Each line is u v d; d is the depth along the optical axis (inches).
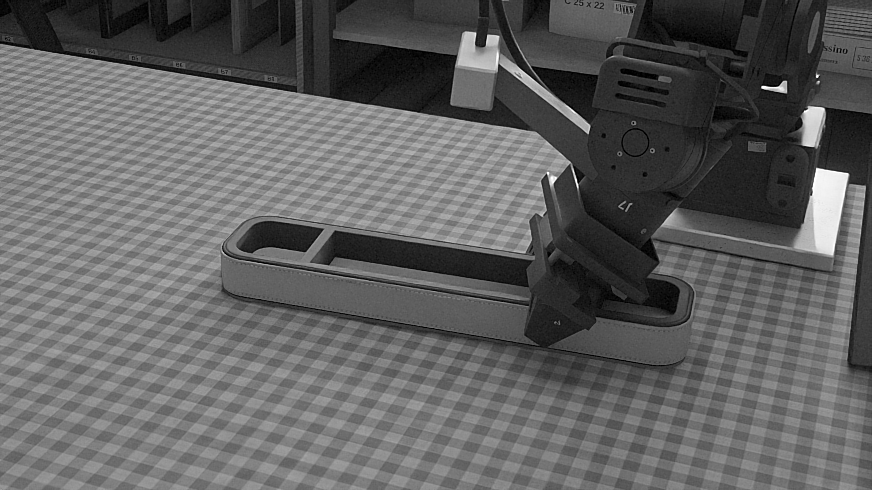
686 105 27.24
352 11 117.33
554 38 111.96
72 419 28.76
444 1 113.86
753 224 37.58
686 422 29.39
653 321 30.93
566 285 29.56
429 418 29.22
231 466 27.40
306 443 28.22
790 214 37.39
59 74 48.87
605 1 109.95
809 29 34.45
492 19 113.43
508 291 33.74
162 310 33.20
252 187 40.19
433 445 28.30
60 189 39.62
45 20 115.57
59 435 28.21
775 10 29.89
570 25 112.22
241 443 28.15
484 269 34.11
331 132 44.47
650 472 27.66
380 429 28.78
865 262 31.30
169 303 33.54
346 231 34.78
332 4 110.92
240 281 33.48
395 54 138.14
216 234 37.19
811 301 34.69
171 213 38.35
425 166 42.08
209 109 46.07
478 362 31.42
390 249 34.62
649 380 30.92
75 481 26.78
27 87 47.51
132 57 124.53
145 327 32.42
